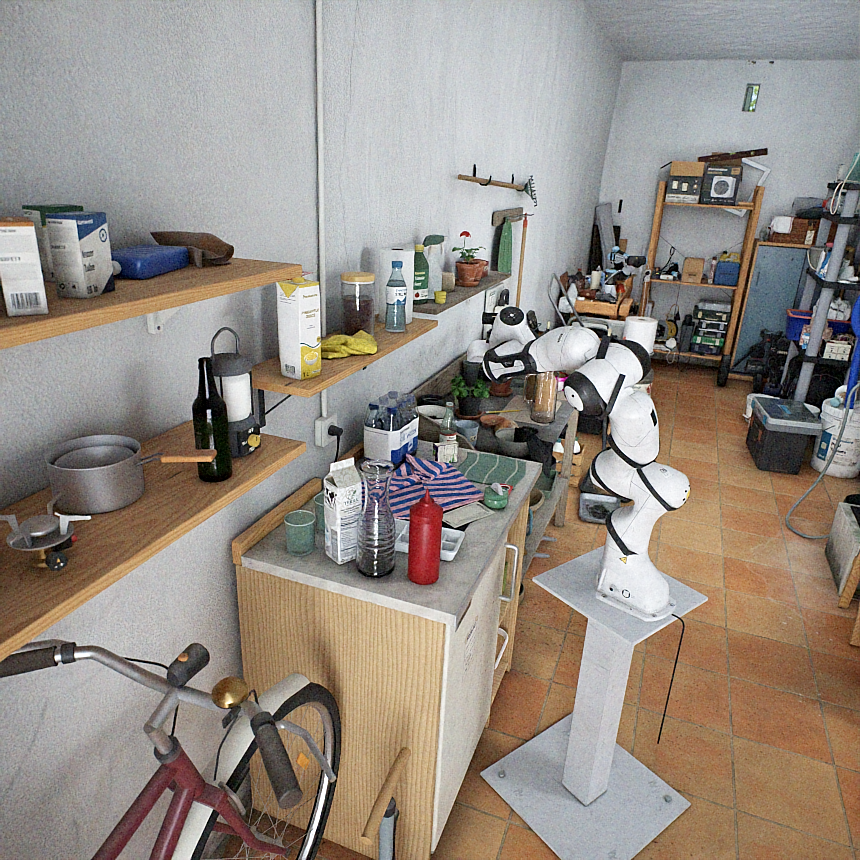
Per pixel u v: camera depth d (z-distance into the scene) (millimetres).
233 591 1772
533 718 2418
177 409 1446
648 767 2240
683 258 6801
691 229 6687
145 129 1234
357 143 1985
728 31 4982
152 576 1463
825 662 2767
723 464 4636
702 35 5149
